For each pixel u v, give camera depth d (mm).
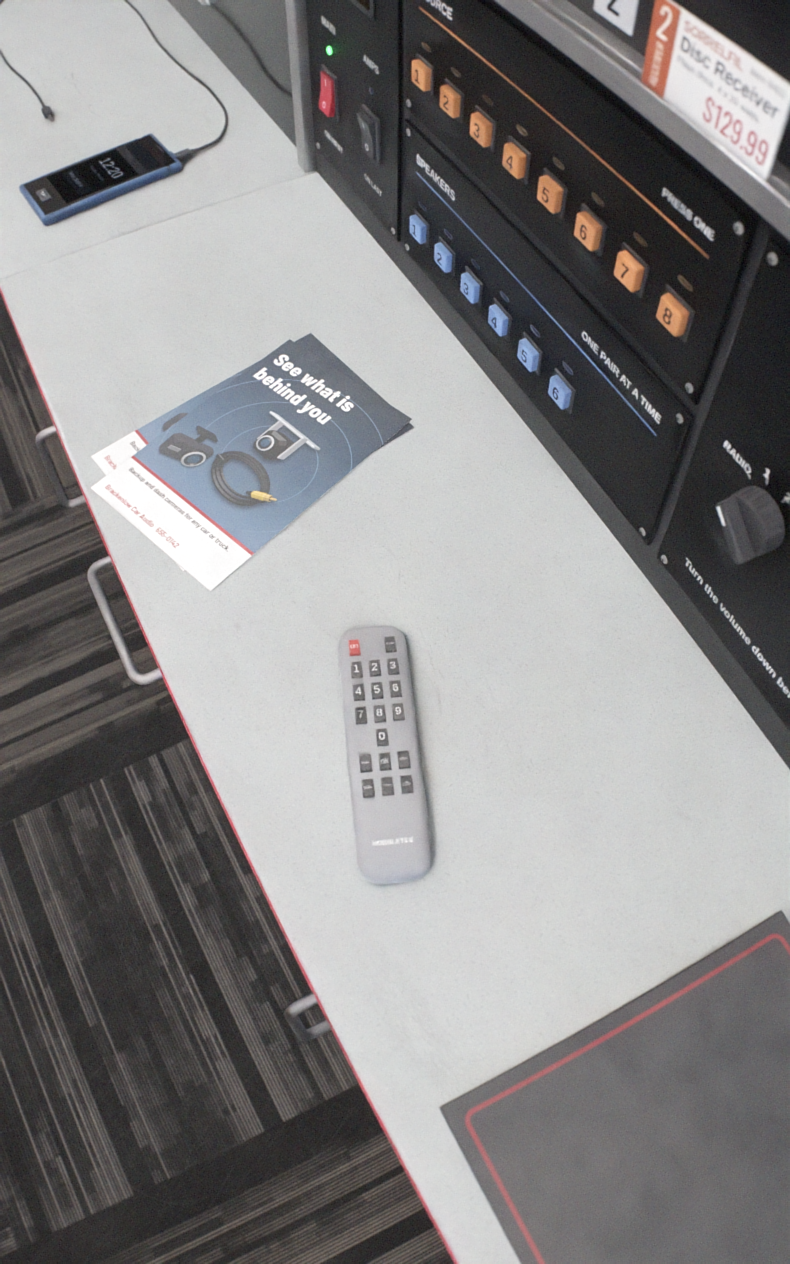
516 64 577
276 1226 1237
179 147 1000
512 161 619
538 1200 497
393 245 879
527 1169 506
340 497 751
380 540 731
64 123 1032
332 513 743
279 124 1012
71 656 1702
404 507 747
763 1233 484
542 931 582
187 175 972
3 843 1520
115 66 1099
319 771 635
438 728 652
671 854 607
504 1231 488
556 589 710
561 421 726
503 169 647
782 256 451
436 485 758
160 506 742
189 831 1541
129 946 1441
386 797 608
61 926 1453
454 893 594
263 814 619
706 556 623
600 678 673
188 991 1408
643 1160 507
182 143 1005
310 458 768
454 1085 534
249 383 810
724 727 654
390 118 764
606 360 635
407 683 651
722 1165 505
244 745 644
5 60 1110
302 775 633
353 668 653
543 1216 492
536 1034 549
